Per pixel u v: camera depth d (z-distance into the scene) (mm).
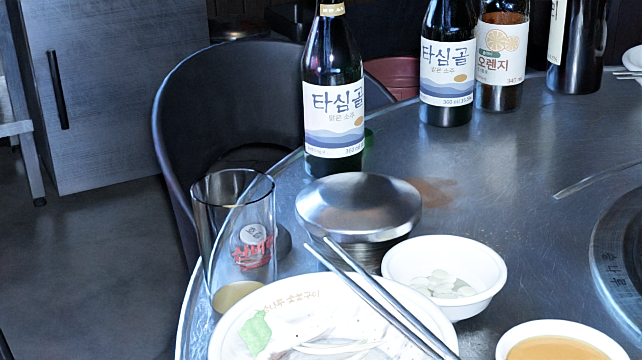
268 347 573
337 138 814
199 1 2258
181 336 604
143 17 2202
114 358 1684
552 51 1038
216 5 2869
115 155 2320
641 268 667
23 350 1717
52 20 2093
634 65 1004
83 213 2265
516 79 972
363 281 596
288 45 1329
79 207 2299
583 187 796
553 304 634
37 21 2077
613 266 666
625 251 699
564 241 719
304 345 573
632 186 810
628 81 1085
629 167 819
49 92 2162
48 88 2157
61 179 2273
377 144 924
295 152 898
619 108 999
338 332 593
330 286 601
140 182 2432
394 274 642
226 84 1305
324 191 687
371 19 3318
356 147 830
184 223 1099
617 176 831
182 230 1129
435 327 551
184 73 1228
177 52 2286
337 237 647
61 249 2091
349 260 612
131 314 1823
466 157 884
